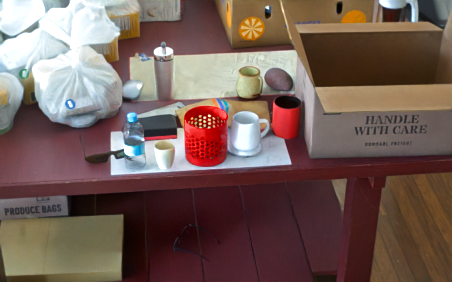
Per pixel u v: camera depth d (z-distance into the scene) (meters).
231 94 2.694
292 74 2.807
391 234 3.337
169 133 2.463
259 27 2.927
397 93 2.240
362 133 2.363
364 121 2.342
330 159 2.400
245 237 3.061
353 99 2.203
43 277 2.830
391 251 3.252
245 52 2.933
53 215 3.081
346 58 2.605
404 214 3.443
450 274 3.149
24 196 2.303
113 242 2.962
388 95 2.228
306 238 3.061
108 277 2.854
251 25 2.918
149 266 2.926
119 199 3.239
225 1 2.982
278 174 2.363
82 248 2.933
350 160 2.398
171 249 3.002
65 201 3.055
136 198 3.245
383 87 2.277
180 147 2.440
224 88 2.725
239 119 2.425
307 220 3.147
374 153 2.403
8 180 2.298
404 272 3.155
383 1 2.749
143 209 3.189
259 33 2.940
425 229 3.365
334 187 3.590
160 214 3.166
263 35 2.947
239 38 2.937
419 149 2.406
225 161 2.385
